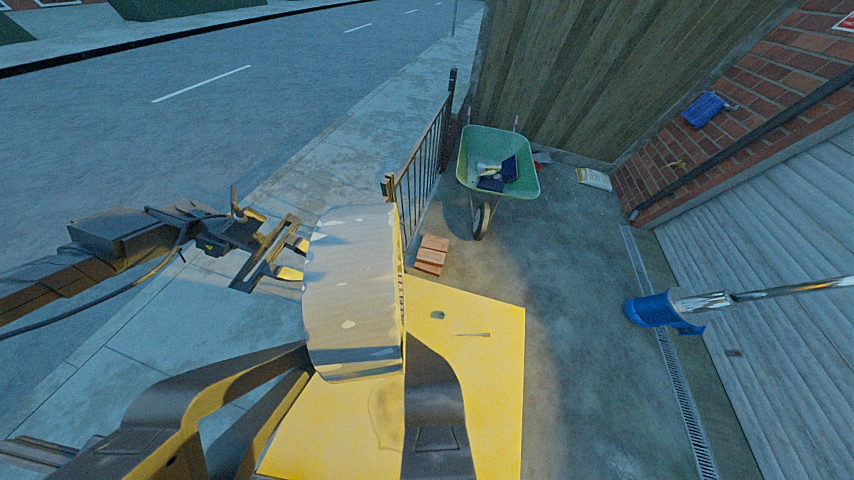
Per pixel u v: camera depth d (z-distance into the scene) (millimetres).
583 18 1393
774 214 1121
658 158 1766
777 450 902
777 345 993
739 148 1166
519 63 1733
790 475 849
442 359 77
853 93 829
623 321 1345
